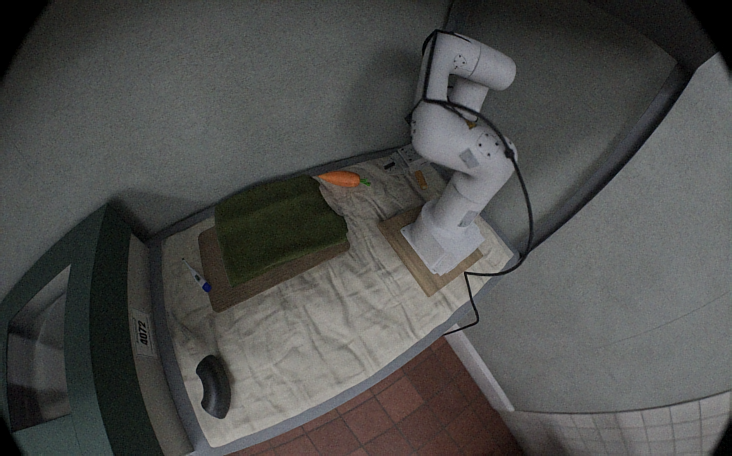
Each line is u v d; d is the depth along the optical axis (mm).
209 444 202
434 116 233
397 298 409
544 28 210
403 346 360
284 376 302
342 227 464
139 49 116
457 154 251
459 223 362
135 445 89
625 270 275
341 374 320
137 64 132
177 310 314
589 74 195
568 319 463
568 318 463
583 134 281
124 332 186
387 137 661
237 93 308
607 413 298
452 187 331
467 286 430
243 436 230
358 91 460
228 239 402
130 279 256
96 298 148
